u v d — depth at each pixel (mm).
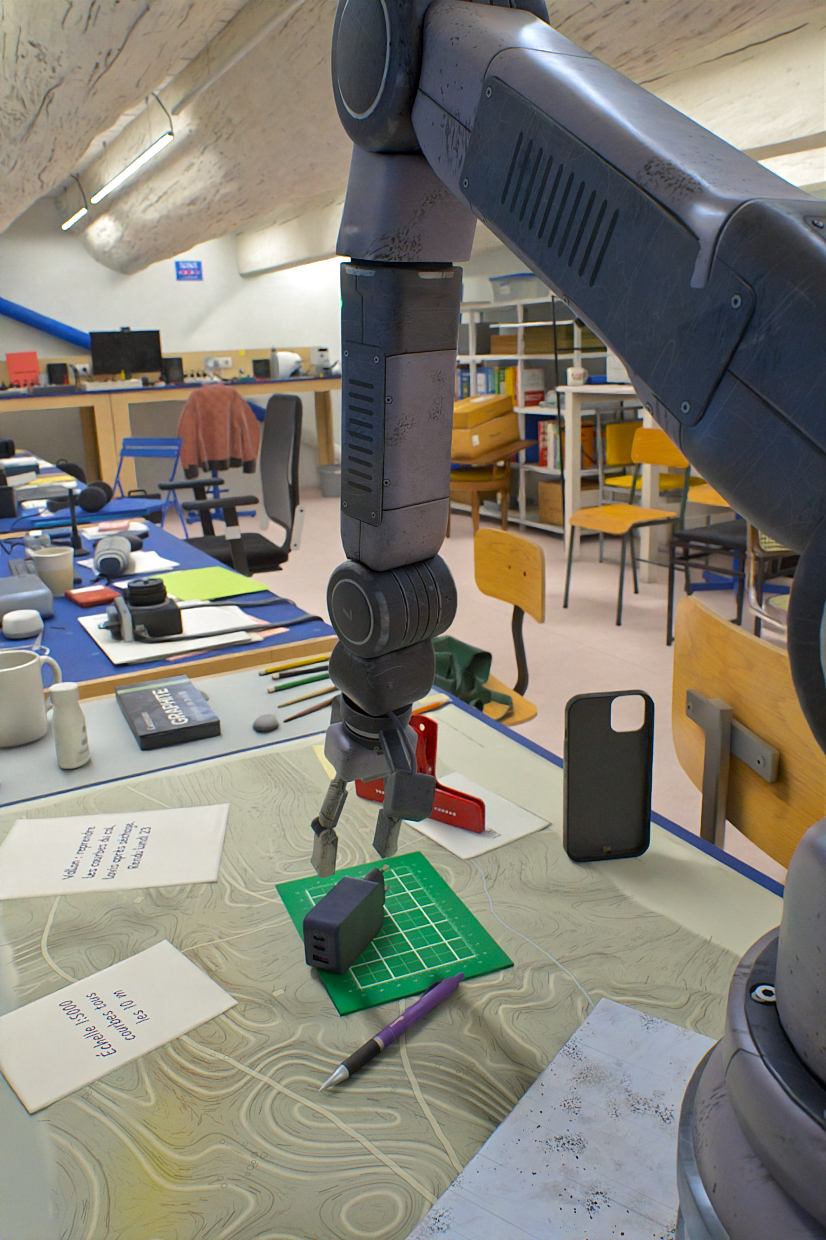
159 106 4577
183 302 7912
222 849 870
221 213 5026
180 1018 646
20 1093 581
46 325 7323
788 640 252
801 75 3044
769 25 3116
